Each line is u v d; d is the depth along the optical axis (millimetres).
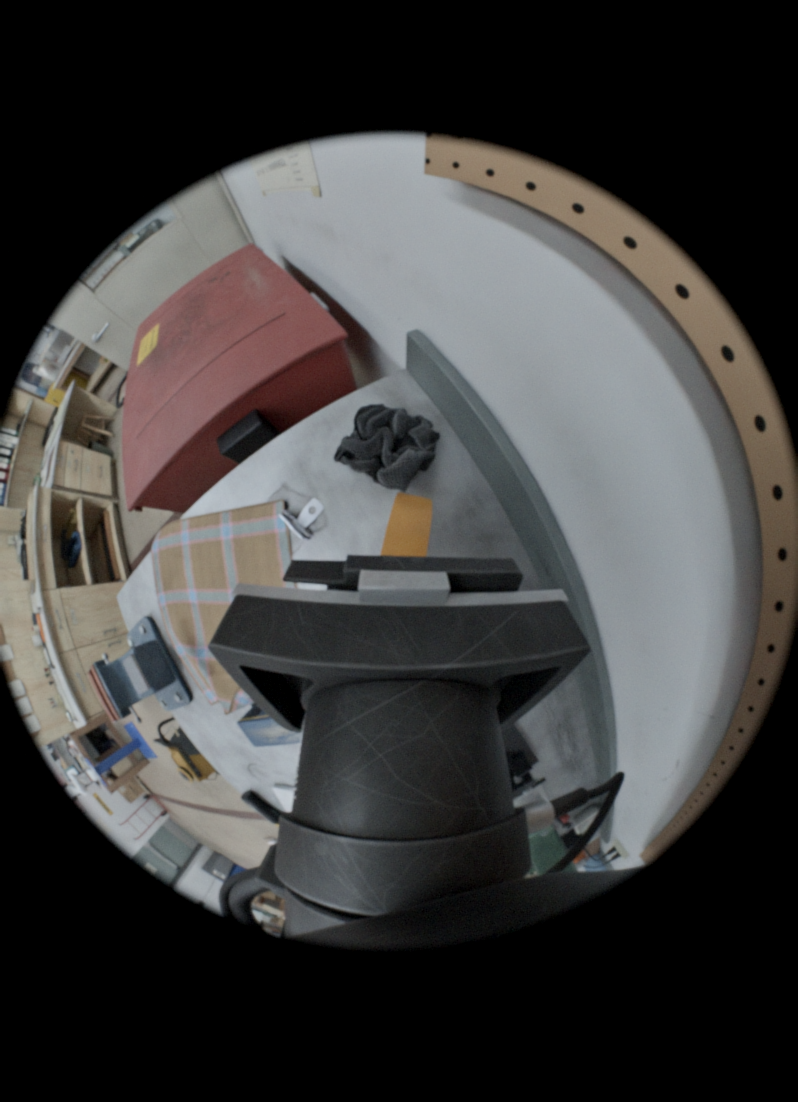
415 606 63
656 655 120
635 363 61
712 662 55
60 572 698
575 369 101
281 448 286
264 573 281
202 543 284
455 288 130
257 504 283
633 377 68
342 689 50
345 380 358
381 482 254
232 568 282
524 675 73
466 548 279
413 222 85
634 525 119
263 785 276
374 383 285
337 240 167
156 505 314
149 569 288
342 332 253
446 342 200
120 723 1205
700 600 70
